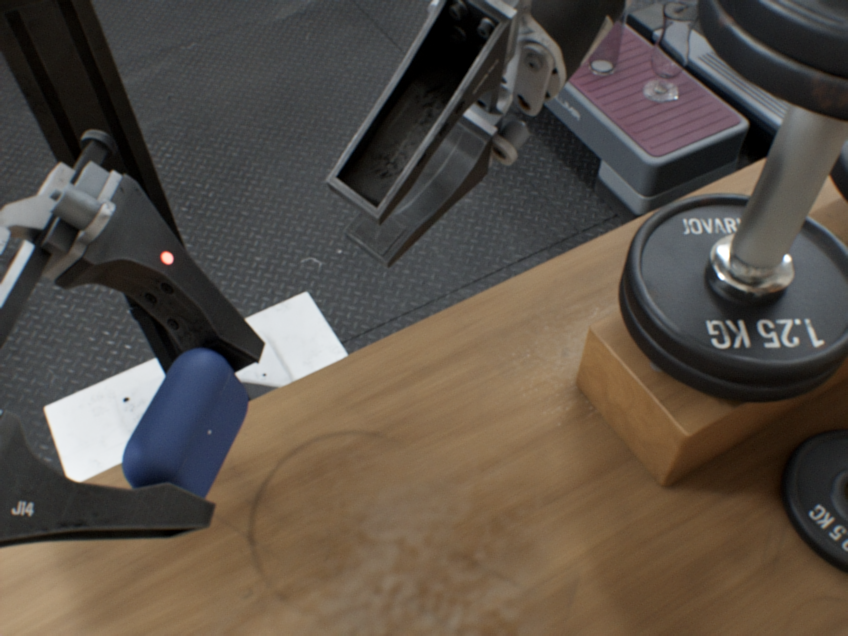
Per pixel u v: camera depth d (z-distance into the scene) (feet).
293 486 1.611
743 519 1.548
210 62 7.318
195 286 1.001
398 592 1.474
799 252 1.463
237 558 1.521
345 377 1.771
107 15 7.841
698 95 5.814
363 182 0.988
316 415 1.712
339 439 1.675
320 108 6.866
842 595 1.454
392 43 7.444
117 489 0.840
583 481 1.604
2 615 1.463
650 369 1.513
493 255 5.772
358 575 1.495
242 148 6.562
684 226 1.509
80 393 3.270
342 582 1.488
